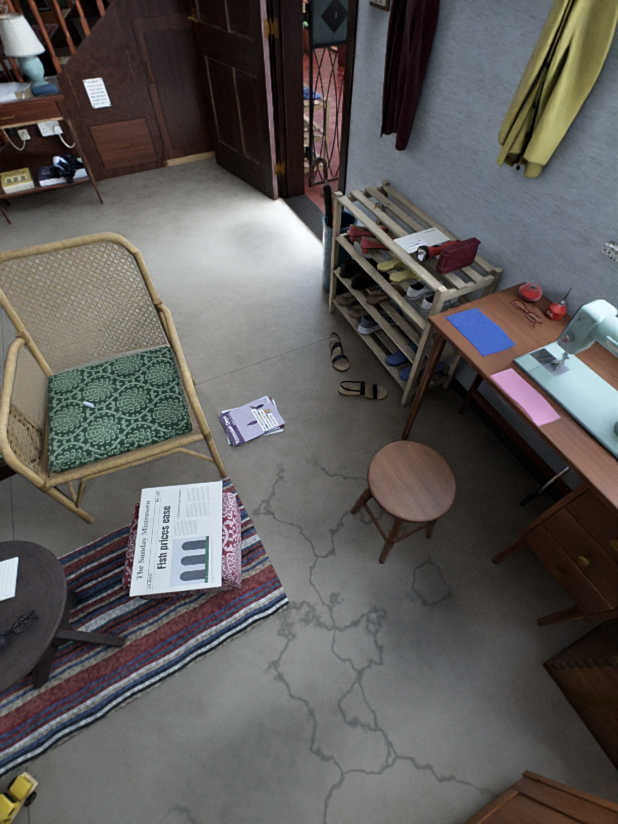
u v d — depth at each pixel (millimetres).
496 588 1543
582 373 1172
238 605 1503
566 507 1118
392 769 1236
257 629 1461
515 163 1342
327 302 2539
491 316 1336
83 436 1426
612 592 1074
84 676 1372
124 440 1422
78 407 1499
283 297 2568
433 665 1395
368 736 1282
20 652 970
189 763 1244
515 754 1257
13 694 1343
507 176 1397
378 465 1356
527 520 1702
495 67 1295
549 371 1177
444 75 1479
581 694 1255
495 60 1287
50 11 5371
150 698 1341
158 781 1220
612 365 1207
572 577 1192
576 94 1080
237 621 1471
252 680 1370
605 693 1151
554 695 1345
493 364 1209
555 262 1352
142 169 3588
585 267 1267
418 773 1231
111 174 3510
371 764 1243
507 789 1138
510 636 1447
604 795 1202
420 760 1248
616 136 1066
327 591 1536
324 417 2016
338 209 1938
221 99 3116
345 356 2200
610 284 1217
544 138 1158
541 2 1111
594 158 1132
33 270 2737
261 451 1900
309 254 2847
